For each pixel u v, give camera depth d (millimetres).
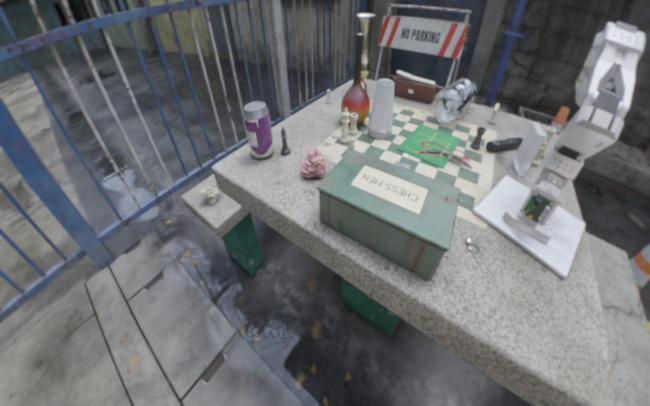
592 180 1644
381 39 2322
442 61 2608
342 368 891
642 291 969
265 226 1439
